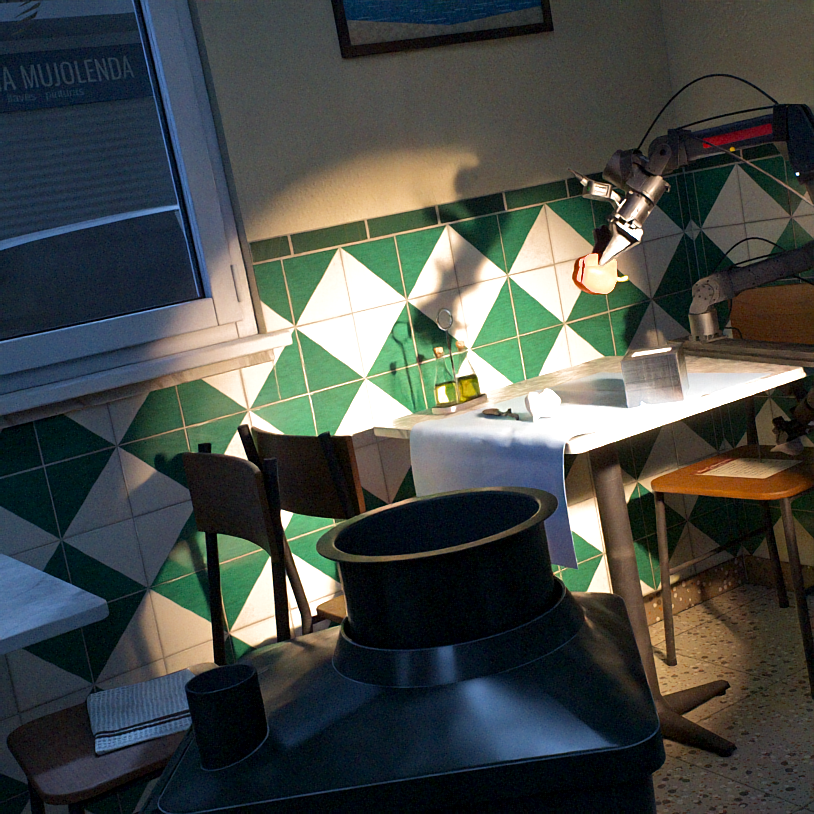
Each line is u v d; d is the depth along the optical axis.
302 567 2.837
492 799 1.401
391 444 2.952
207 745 1.487
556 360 3.205
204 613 2.715
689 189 3.414
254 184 2.750
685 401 2.377
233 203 2.759
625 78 3.299
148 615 2.649
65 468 2.549
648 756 1.391
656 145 2.371
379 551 1.734
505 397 2.829
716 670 3.033
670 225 3.397
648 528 3.385
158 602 2.660
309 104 2.816
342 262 2.871
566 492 3.234
